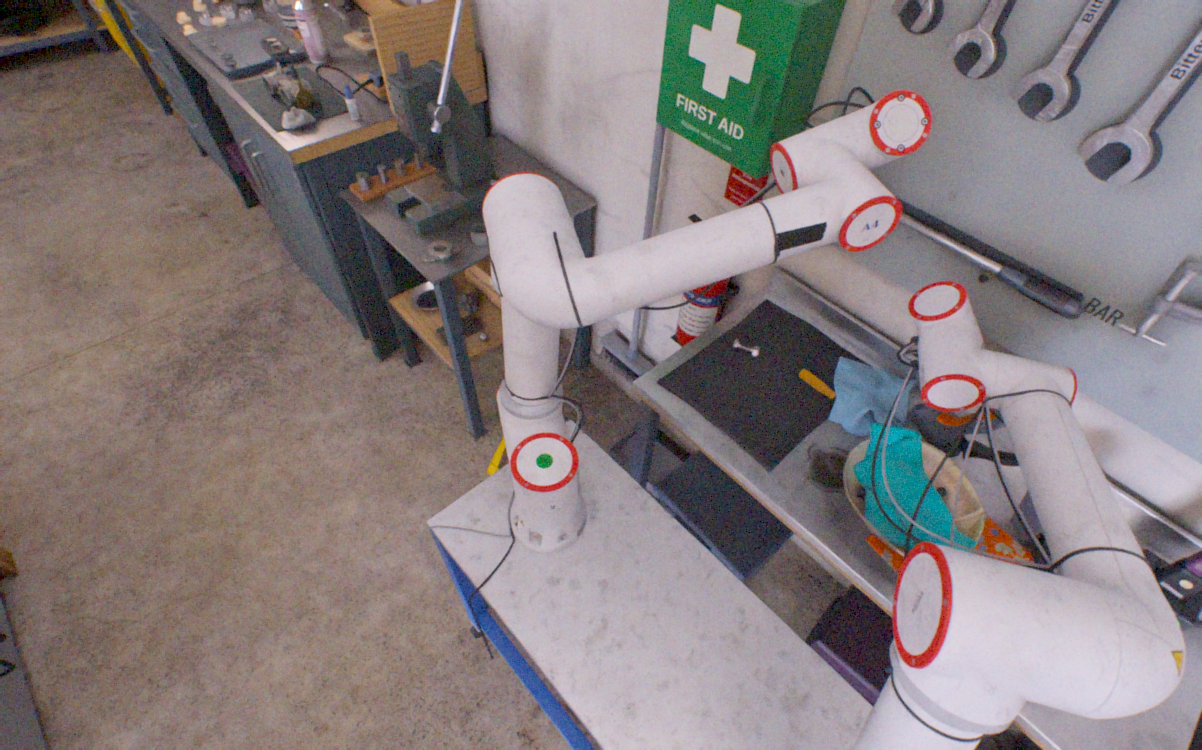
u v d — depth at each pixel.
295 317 2.412
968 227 0.982
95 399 2.105
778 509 1.044
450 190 1.664
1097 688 0.490
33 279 2.459
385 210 1.669
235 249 2.651
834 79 1.056
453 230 1.630
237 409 2.114
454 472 2.006
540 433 1.034
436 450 2.056
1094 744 0.833
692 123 1.180
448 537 1.124
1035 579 0.528
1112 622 0.501
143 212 2.776
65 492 1.878
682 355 1.253
